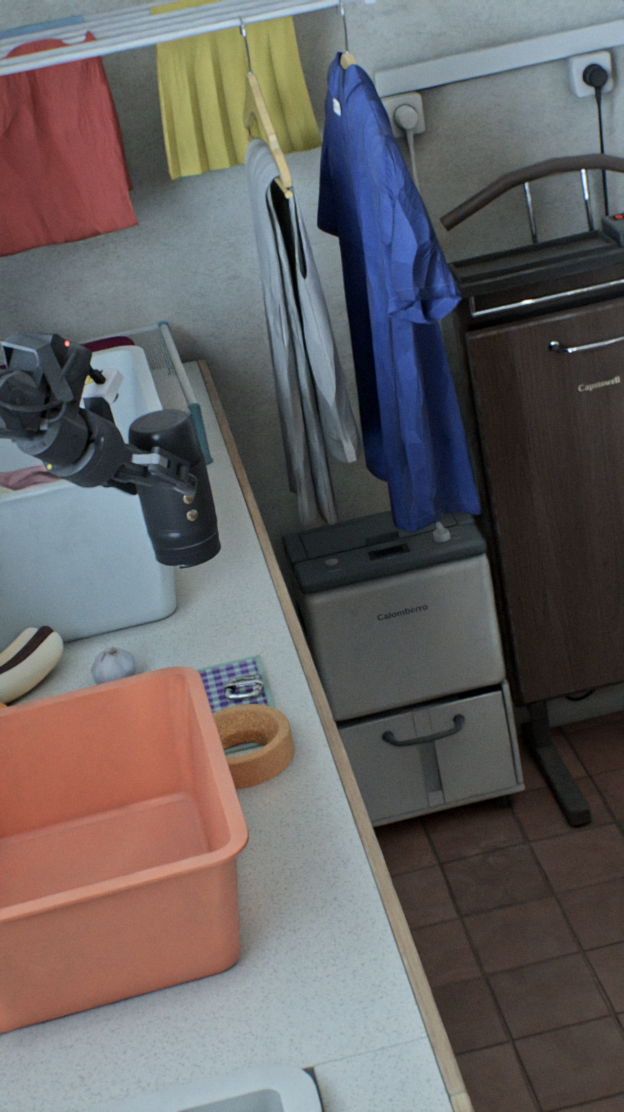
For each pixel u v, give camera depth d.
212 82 2.782
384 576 3.083
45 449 1.780
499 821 3.294
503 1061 2.726
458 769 3.243
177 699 1.808
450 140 3.074
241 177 3.043
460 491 2.726
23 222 2.688
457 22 2.999
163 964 1.547
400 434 2.622
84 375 1.801
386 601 3.088
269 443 3.239
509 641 3.307
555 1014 2.799
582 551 3.194
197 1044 1.492
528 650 3.256
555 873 3.124
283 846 1.730
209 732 1.680
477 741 3.226
